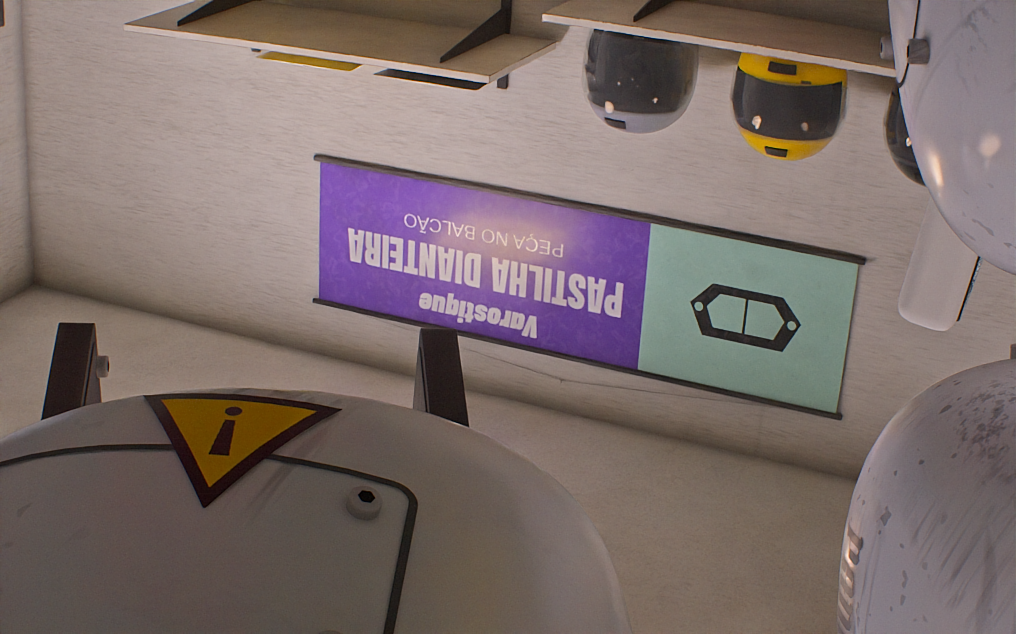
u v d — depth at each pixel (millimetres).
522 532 137
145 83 4121
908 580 215
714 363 3730
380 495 130
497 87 3697
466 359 4018
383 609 122
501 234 3840
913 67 216
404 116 3840
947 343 3479
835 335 3578
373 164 3924
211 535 125
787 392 3679
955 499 212
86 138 4270
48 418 143
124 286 4401
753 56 3140
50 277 4509
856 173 3428
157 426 136
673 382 3783
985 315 3419
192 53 4026
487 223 3845
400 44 3488
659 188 3636
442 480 137
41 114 4308
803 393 3663
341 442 137
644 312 3758
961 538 209
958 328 3456
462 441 145
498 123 3743
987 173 204
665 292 3717
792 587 3243
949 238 785
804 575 3288
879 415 3611
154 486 129
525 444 3787
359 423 140
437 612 124
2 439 143
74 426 139
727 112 3501
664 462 3736
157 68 4088
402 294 4018
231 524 126
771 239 3567
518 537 137
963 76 200
